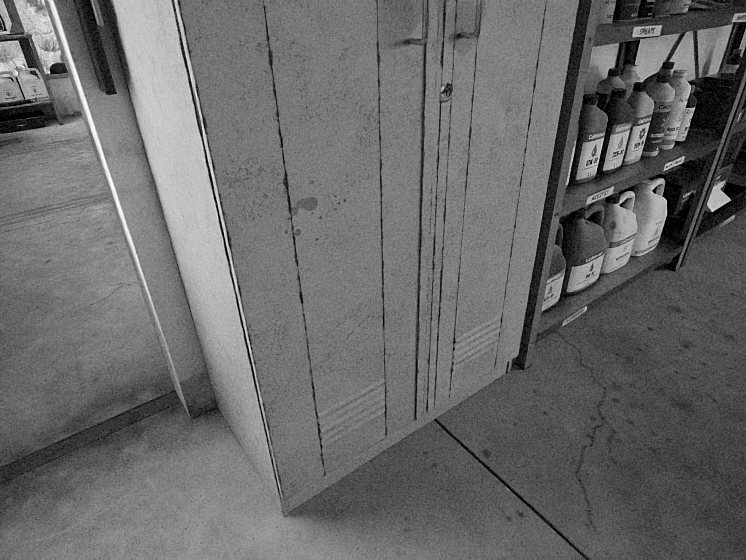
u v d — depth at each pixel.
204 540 1.075
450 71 0.834
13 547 1.074
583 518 1.090
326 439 1.059
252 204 0.715
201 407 1.382
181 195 0.865
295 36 0.649
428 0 0.703
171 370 1.354
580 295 1.641
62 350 1.665
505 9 0.850
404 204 0.902
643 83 1.383
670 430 1.291
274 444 0.964
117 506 1.153
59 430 1.359
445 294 1.097
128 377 1.538
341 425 1.069
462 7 0.793
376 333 1.010
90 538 1.087
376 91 0.762
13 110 4.595
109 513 1.138
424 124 0.844
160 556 1.047
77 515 1.136
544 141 1.079
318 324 0.899
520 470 1.202
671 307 1.764
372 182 0.834
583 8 0.994
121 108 0.953
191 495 1.172
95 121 0.936
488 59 0.876
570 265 1.581
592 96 1.255
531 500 1.132
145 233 1.083
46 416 1.406
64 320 1.818
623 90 1.307
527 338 1.451
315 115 0.716
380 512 1.119
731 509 1.096
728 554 1.011
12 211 2.757
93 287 2.015
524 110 0.995
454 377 1.277
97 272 2.122
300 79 0.679
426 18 0.714
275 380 0.893
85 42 0.875
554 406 1.377
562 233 1.514
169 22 0.596
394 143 0.827
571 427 1.311
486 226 1.083
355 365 1.013
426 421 1.330
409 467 1.220
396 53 0.754
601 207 1.591
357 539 1.066
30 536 1.095
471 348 1.266
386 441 1.251
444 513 1.112
